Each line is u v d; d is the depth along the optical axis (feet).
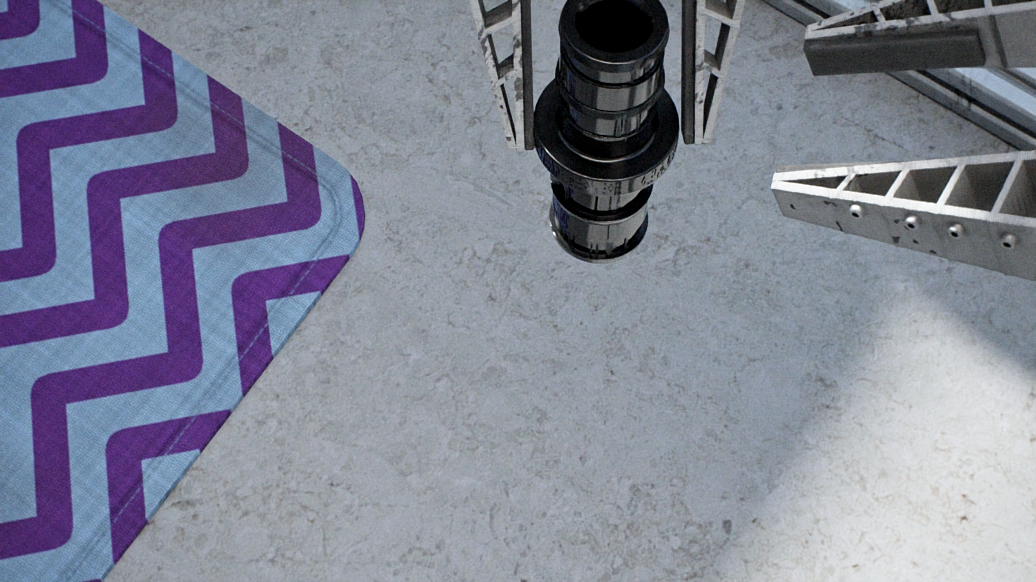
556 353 2.074
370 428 2.038
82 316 2.091
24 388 2.054
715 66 1.170
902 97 2.212
